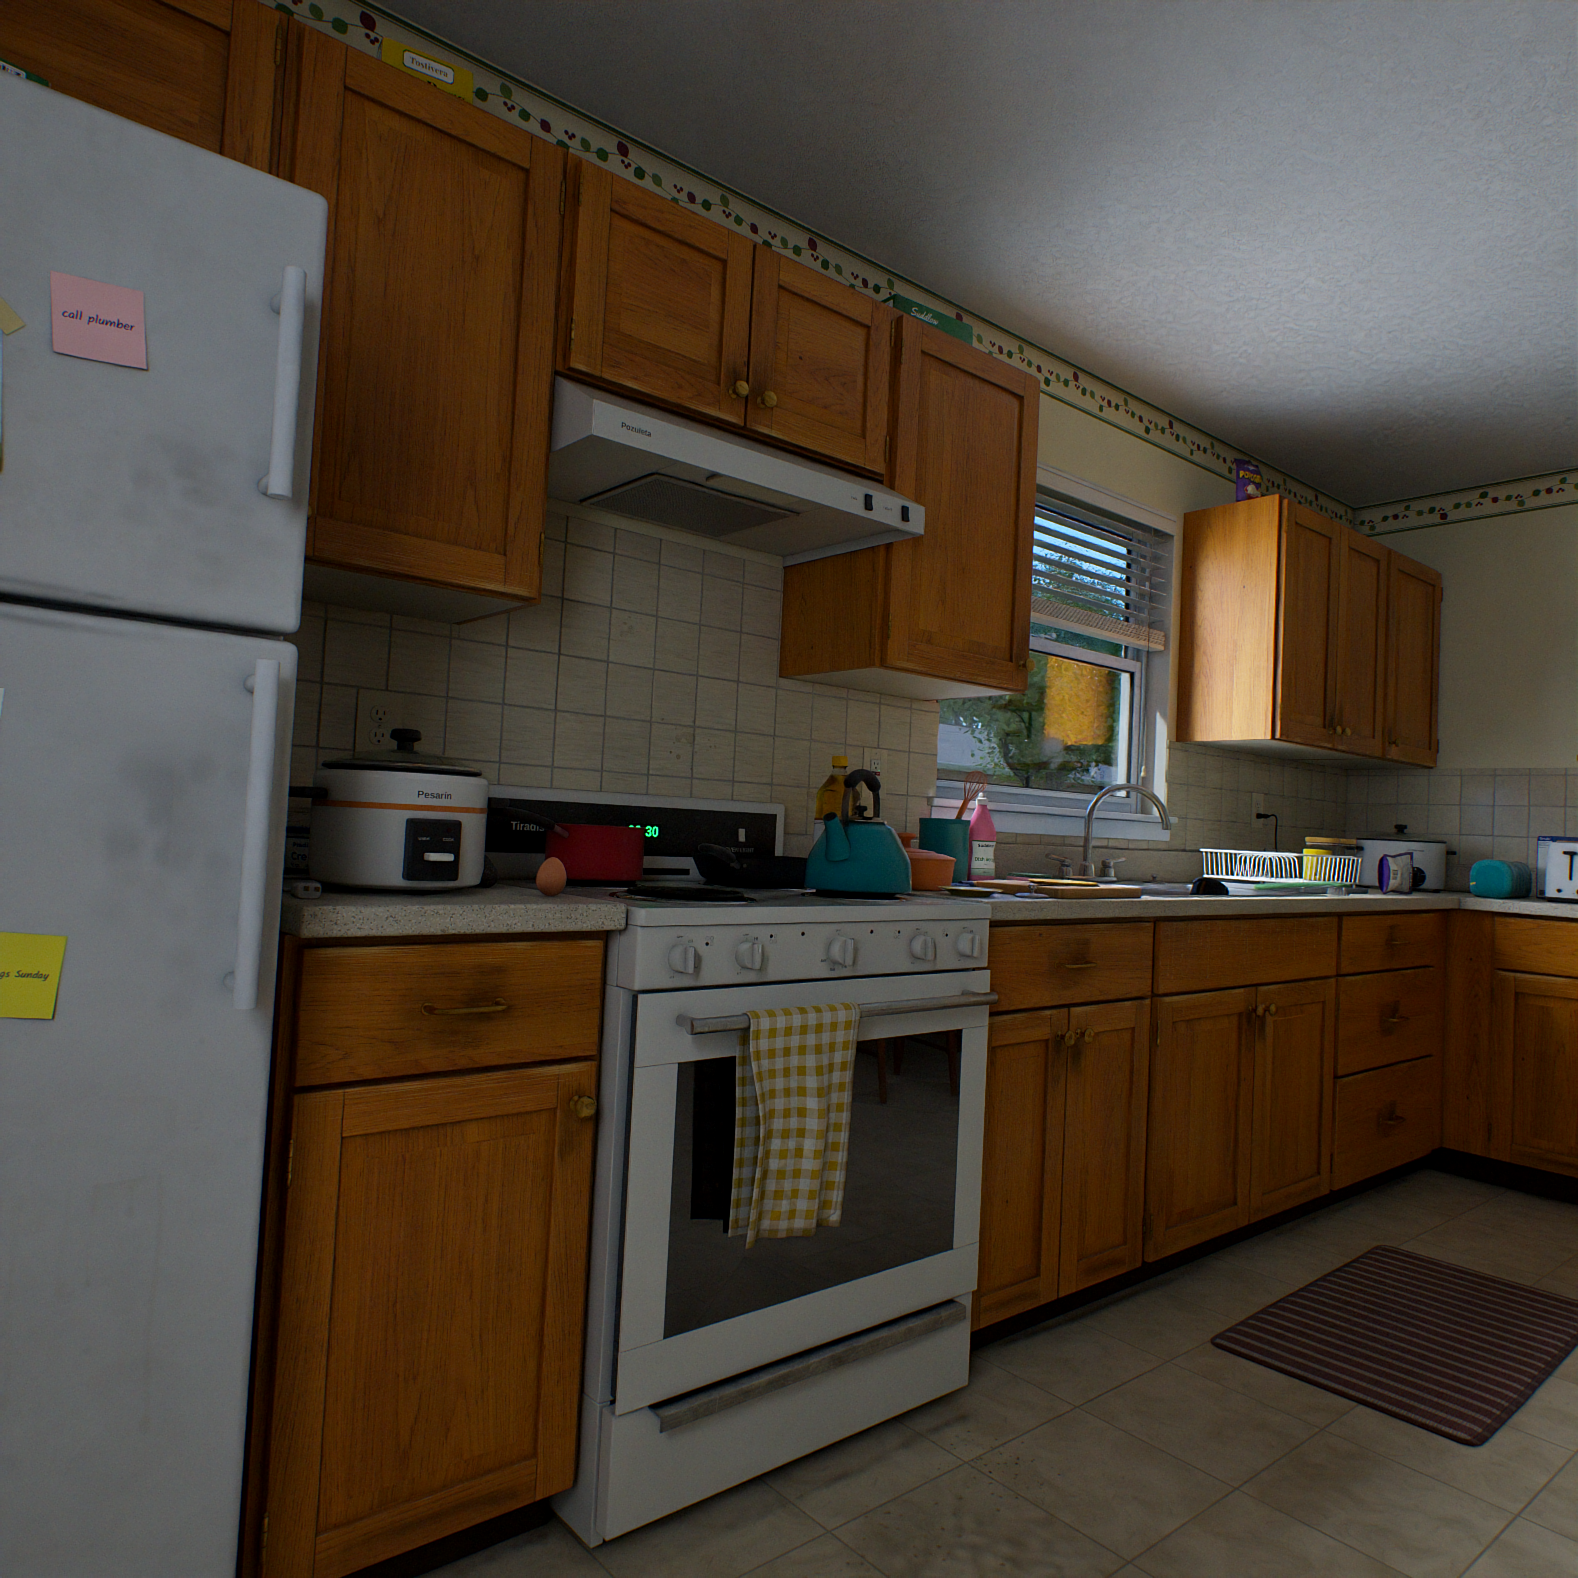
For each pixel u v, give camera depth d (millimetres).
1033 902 2138
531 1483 1492
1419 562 4141
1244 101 2102
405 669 1986
